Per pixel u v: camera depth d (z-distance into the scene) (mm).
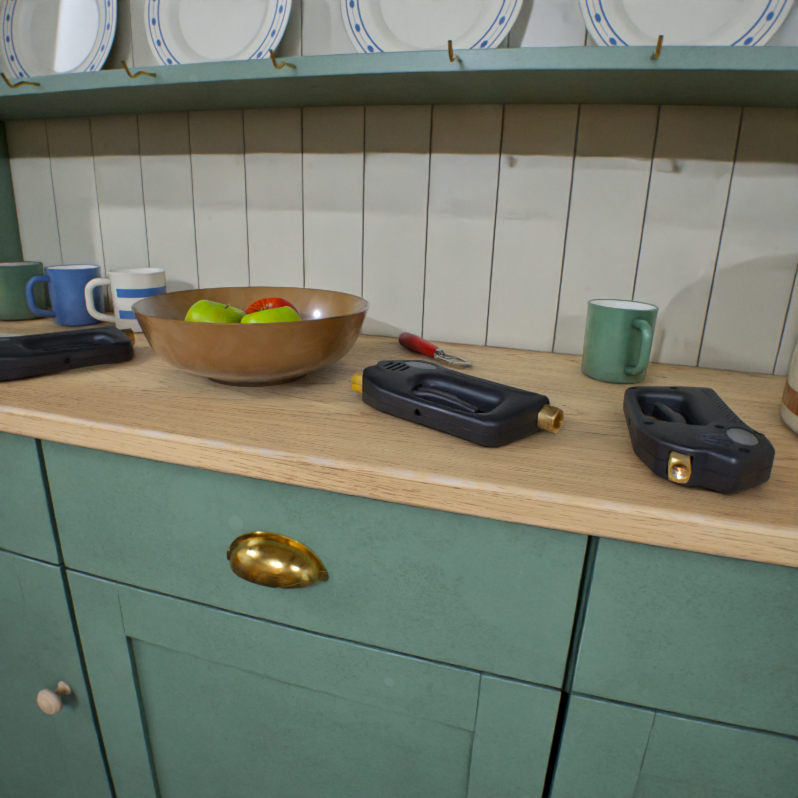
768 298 730
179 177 915
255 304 698
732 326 753
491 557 454
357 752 576
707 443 424
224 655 576
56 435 531
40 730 742
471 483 425
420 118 786
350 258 875
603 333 675
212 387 622
